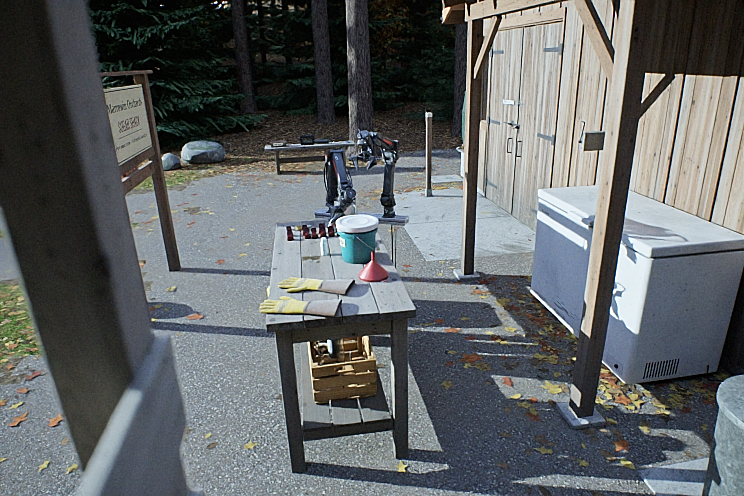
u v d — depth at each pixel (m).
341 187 2.831
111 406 0.542
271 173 8.347
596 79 3.855
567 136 4.361
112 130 3.221
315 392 2.280
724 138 2.687
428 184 6.573
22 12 0.402
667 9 3.035
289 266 2.440
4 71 0.415
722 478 1.808
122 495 0.427
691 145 2.951
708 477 1.908
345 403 2.308
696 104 2.882
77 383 0.526
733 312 2.740
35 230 0.465
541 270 3.564
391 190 2.954
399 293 2.120
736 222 2.674
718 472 1.829
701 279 2.495
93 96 0.483
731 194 2.692
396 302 2.043
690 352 2.656
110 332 0.512
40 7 0.403
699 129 2.878
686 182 3.019
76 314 0.499
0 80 0.416
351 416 2.221
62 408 0.534
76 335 0.507
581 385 2.390
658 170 3.257
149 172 4.005
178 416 0.621
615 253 2.149
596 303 2.226
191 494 0.697
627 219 2.803
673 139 3.080
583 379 2.371
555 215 3.297
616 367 2.719
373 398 2.336
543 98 4.732
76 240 0.474
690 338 2.621
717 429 1.842
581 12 2.169
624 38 1.861
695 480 2.074
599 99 3.841
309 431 2.160
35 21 0.405
